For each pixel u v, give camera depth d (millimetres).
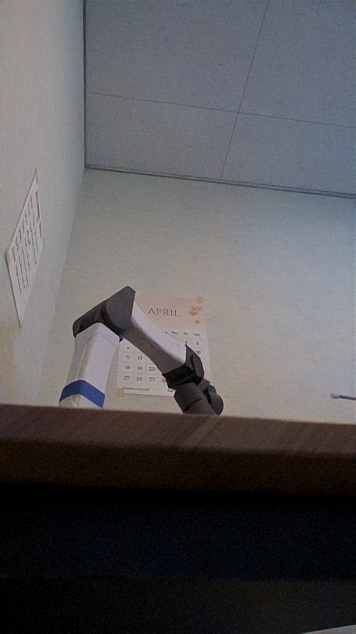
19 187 811
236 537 241
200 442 212
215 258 1690
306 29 1601
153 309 1457
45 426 207
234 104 1813
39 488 244
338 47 1648
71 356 1286
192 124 1879
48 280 1232
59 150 1247
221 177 2084
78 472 231
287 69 1708
